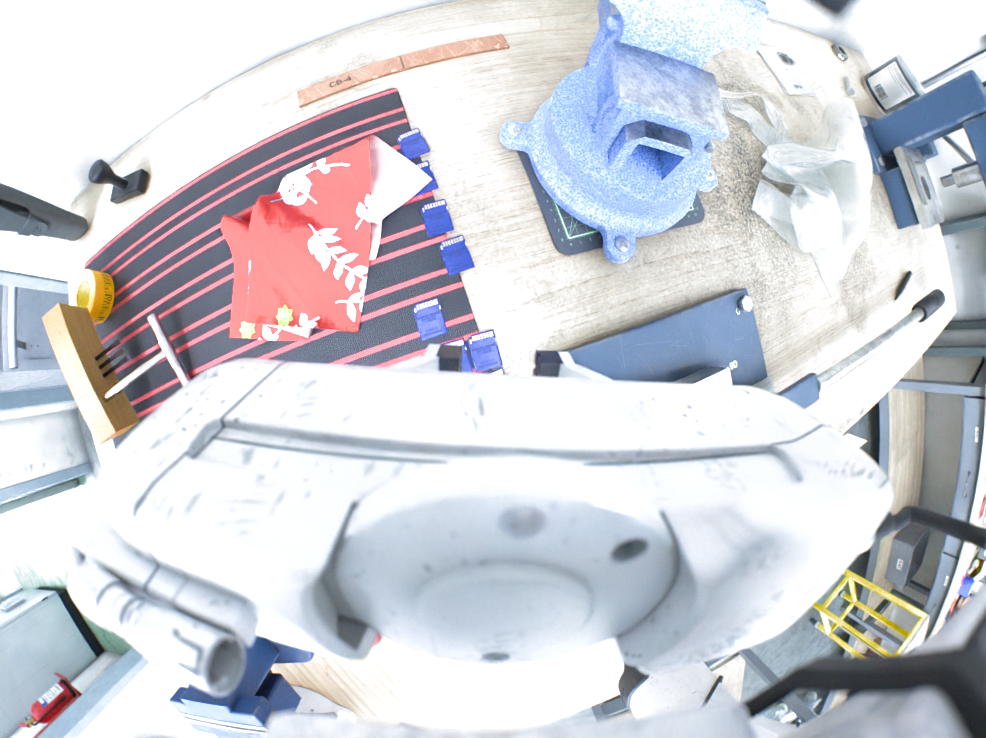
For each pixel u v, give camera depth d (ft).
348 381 0.301
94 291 0.781
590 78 0.802
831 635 3.723
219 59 0.782
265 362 0.326
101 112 0.617
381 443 0.230
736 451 0.234
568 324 1.001
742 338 0.995
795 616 0.164
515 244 0.986
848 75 1.106
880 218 1.113
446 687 1.347
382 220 0.955
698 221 1.015
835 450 0.196
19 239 0.711
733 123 1.031
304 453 0.216
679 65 0.589
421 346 0.971
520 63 0.973
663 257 1.017
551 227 0.982
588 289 1.003
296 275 0.903
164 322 0.907
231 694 0.606
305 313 0.919
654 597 0.172
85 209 0.852
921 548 3.291
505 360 0.991
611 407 0.286
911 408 3.609
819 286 1.072
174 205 0.897
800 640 4.479
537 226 0.989
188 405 0.233
